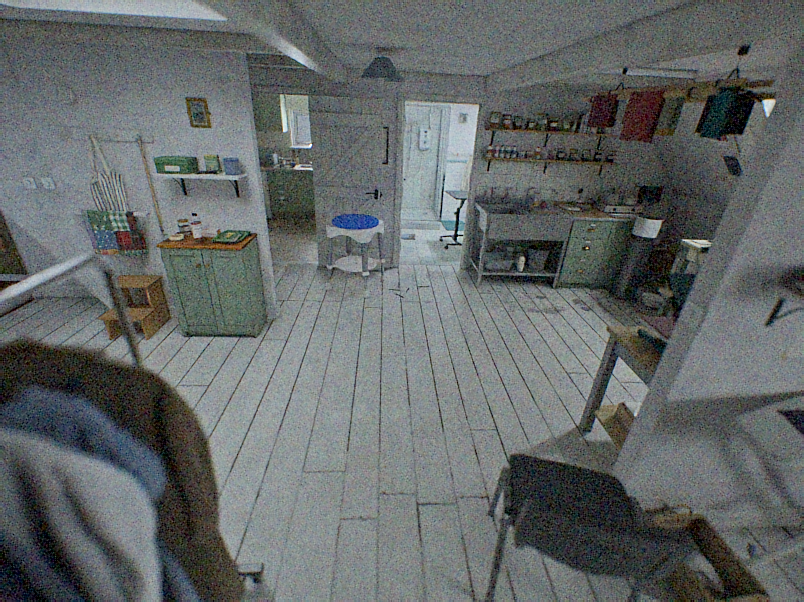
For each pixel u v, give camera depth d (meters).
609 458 2.253
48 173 2.884
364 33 2.110
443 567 1.668
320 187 4.306
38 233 3.088
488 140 4.244
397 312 3.781
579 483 1.559
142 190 2.974
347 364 2.969
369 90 3.962
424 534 1.796
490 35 1.998
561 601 1.571
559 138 4.271
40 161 2.843
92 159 2.799
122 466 0.689
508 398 2.695
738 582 1.563
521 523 1.203
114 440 0.661
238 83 2.674
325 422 2.409
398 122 4.100
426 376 2.879
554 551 1.214
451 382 2.827
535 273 4.379
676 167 4.259
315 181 4.299
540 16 1.584
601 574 1.207
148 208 3.034
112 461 0.676
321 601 1.532
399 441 2.297
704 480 1.741
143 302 3.416
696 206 4.297
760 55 2.167
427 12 1.610
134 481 0.656
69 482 0.581
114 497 0.616
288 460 2.137
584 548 1.133
